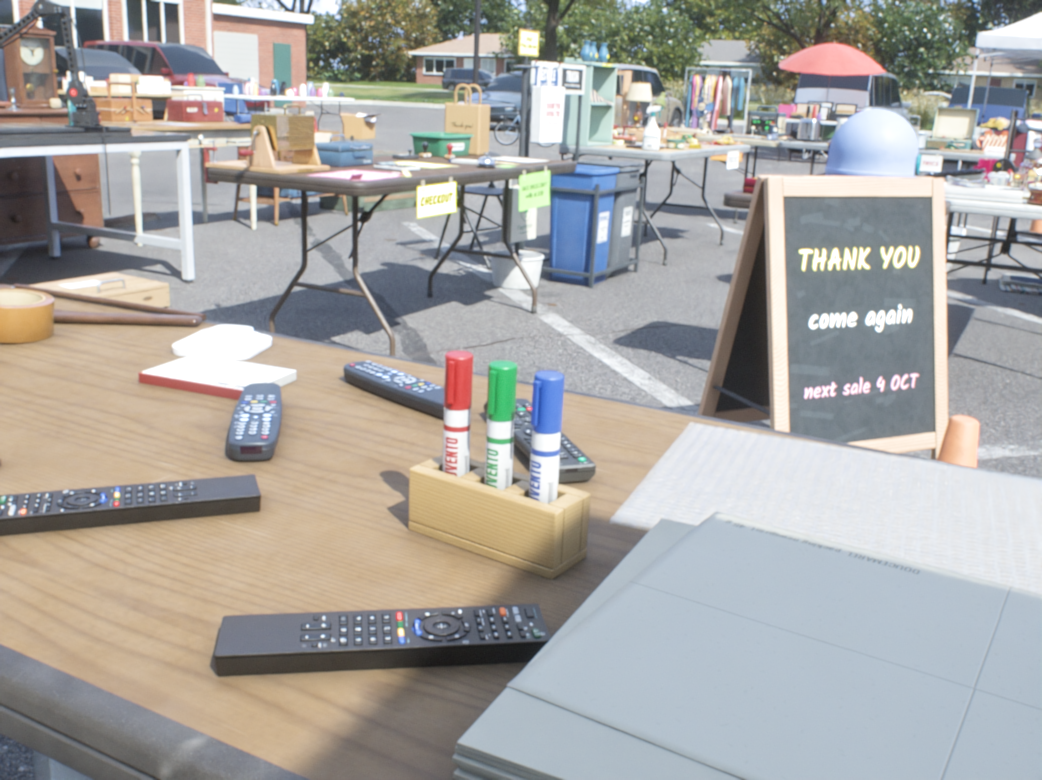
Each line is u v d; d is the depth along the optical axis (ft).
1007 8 127.313
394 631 2.132
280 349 4.472
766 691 1.864
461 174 13.646
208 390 3.790
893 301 9.088
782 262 8.550
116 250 20.818
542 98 18.051
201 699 1.952
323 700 1.968
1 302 4.539
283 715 1.916
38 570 2.419
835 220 8.775
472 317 16.292
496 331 15.441
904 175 17.142
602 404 3.903
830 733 1.748
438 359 13.734
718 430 3.663
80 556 2.499
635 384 12.991
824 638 2.057
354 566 2.516
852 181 8.805
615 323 16.336
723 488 3.124
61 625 2.186
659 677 1.894
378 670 2.077
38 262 19.189
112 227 23.748
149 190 31.399
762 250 8.957
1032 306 19.397
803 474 3.271
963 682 1.921
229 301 16.636
